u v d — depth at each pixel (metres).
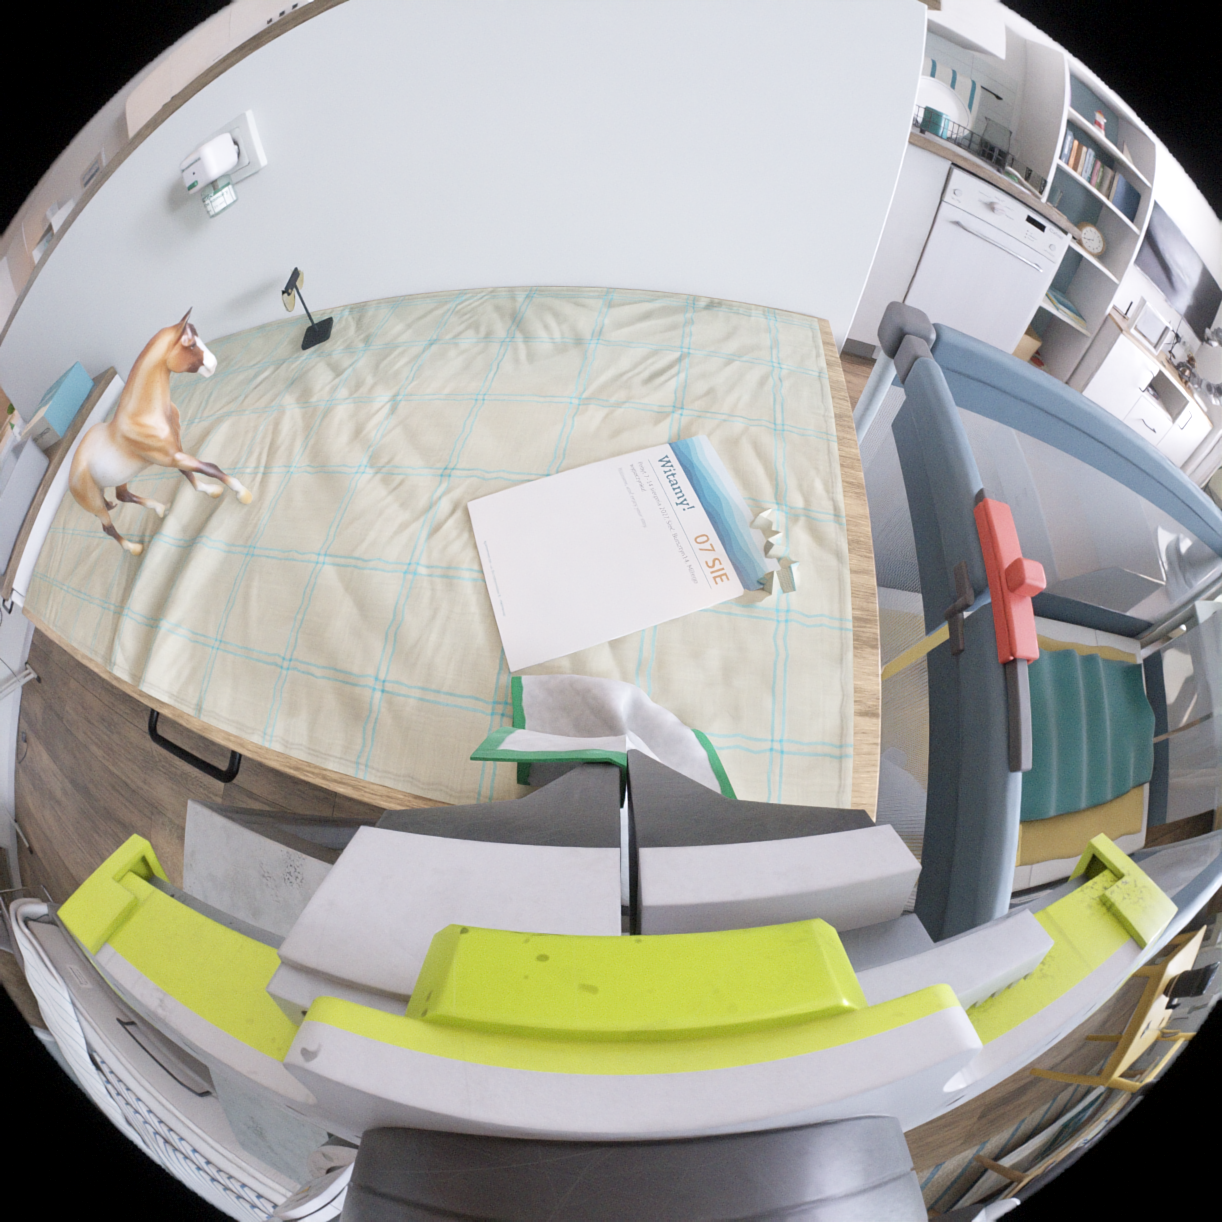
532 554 0.262
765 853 0.059
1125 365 0.951
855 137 0.189
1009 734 0.216
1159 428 1.064
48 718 0.925
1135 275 0.707
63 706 0.954
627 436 0.295
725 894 0.052
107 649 0.244
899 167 0.198
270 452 0.306
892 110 0.152
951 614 0.286
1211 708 0.427
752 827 0.068
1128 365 0.939
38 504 0.303
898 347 0.387
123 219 0.165
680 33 0.136
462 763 0.222
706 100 0.192
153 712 0.289
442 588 0.257
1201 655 0.498
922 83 0.526
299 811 0.899
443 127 0.218
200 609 0.256
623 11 0.119
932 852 0.269
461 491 0.282
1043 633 0.789
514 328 0.344
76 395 0.344
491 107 0.205
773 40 0.126
